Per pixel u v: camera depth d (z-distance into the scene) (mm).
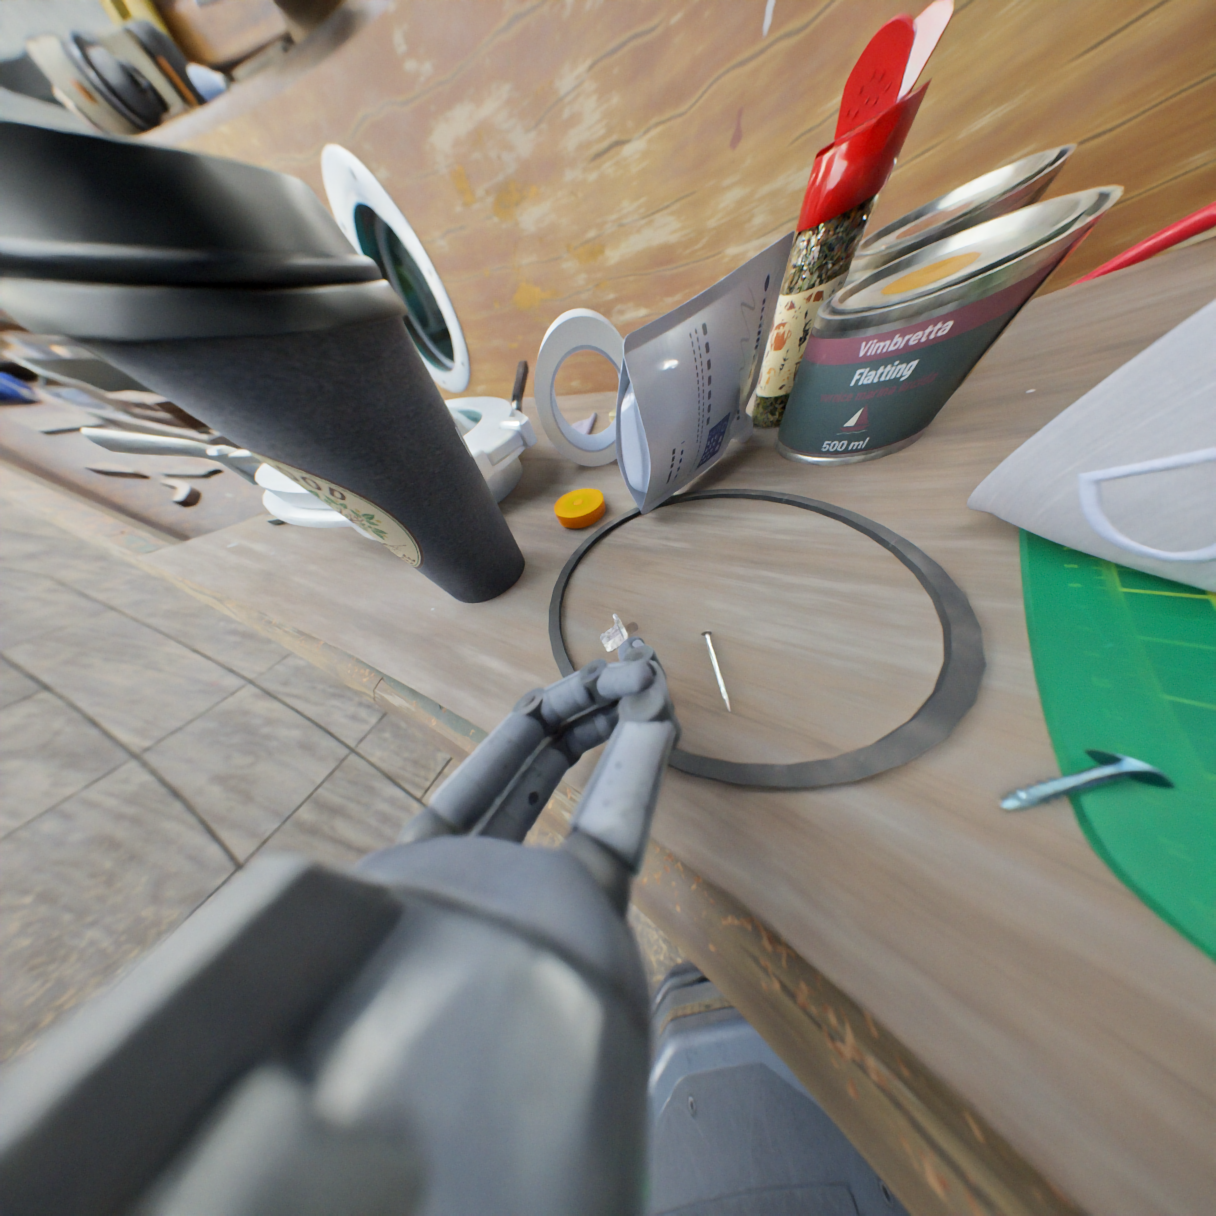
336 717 1057
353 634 213
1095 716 110
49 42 834
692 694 137
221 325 95
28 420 1491
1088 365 234
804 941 89
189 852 884
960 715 112
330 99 591
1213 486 108
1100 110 335
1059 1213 92
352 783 895
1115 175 345
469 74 482
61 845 978
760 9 363
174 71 897
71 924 852
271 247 98
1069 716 111
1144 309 257
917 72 194
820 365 207
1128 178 345
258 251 97
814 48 359
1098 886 92
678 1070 372
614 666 100
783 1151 347
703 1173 348
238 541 341
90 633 1624
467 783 82
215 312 94
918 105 196
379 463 127
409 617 215
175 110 860
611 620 176
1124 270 297
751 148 394
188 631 1535
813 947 89
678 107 404
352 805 856
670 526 225
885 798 104
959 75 342
